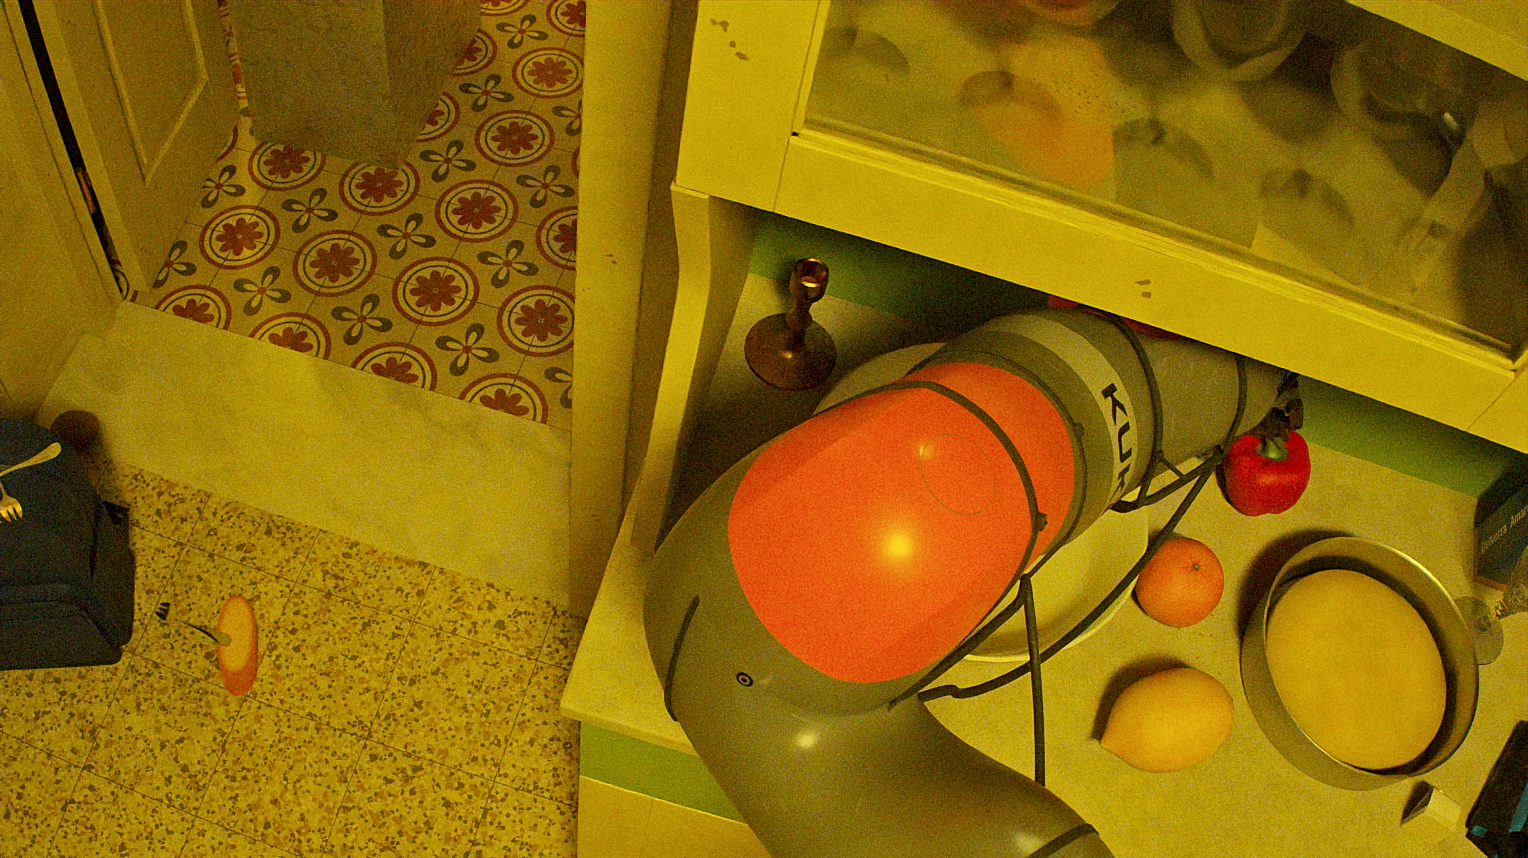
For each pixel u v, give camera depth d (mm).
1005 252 674
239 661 1851
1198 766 1018
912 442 549
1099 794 996
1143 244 645
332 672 1886
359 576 1971
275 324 2187
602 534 1739
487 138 2466
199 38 2133
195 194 2288
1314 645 1052
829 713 596
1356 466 1198
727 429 1125
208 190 2321
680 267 844
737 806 625
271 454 2058
